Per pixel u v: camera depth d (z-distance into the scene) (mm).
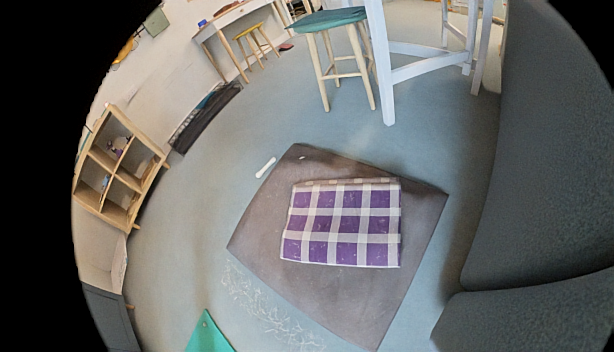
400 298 496
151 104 886
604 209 57
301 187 628
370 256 495
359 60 612
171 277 706
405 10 1720
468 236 548
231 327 563
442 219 586
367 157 730
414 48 800
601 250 59
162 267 748
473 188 603
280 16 1417
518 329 116
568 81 101
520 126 317
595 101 56
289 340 521
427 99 809
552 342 64
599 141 62
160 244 820
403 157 701
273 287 560
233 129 1036
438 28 1257
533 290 134
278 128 916
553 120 158
